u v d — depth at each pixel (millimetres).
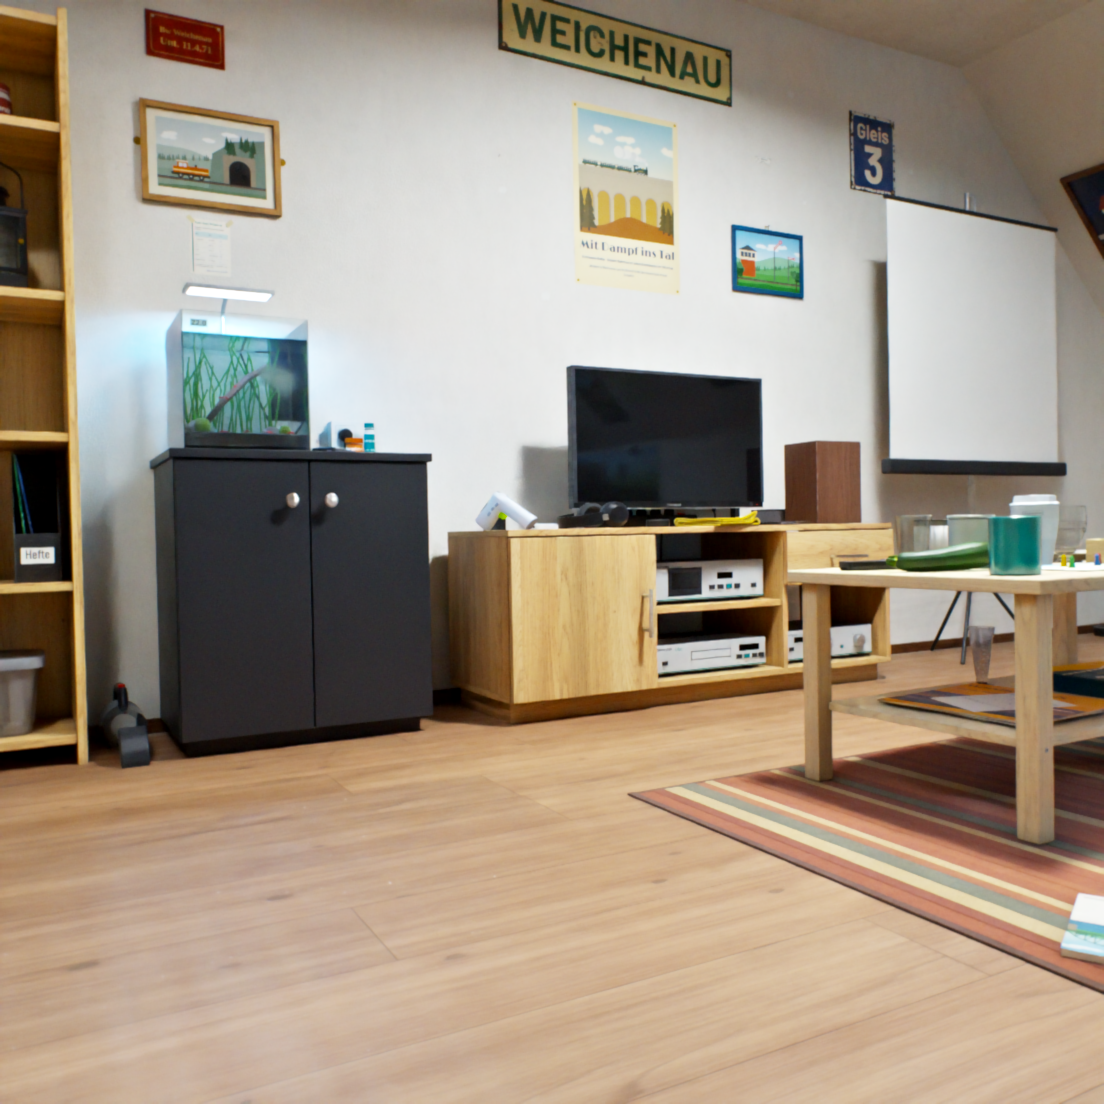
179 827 1733
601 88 3232
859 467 3222
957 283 3660
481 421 3034
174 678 2319
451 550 2897
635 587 2730
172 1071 938
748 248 3518
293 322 2759
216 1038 999
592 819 1732
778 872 1447
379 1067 938
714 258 3455
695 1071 920
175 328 2364
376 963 1166
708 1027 1001
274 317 2734
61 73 2208
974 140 4090
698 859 1511
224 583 2287
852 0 3508
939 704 1842
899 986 1082
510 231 3077
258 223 2712
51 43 2288
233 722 2299
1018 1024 994
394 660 2485
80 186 2501
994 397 3760
